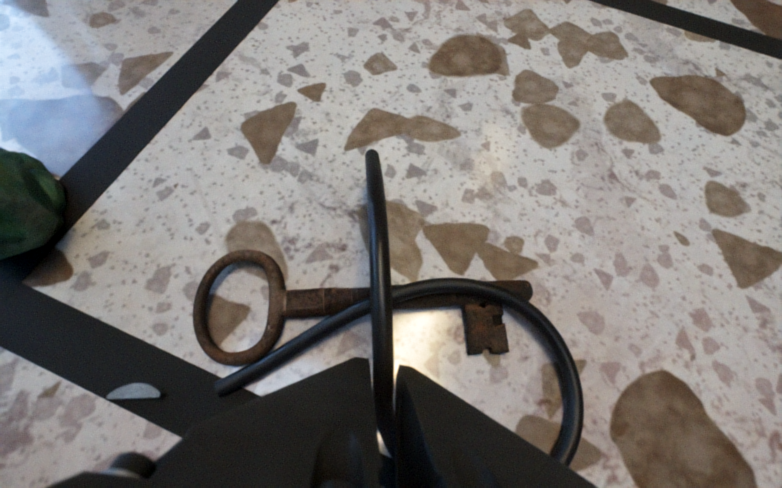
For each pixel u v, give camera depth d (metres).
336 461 0.062
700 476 0.132
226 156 0.177
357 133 0.188
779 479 0.133
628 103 0.209
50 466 0.121
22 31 0.203
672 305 0.159
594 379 0.144
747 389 0.146
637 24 0.241
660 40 0.235
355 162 0.180
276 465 0.054
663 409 0.141
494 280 0.158
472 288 0.140
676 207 0.181
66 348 0.136
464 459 0.068
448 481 0.059
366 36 0.219
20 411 0.127
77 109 0.183
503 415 0.136
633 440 0.135
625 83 0.216
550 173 0.185
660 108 0.209
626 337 0.152
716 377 0.147
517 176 0.183
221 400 0.132
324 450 0.062
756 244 0.175
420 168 0.181
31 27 0.205
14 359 0.134
